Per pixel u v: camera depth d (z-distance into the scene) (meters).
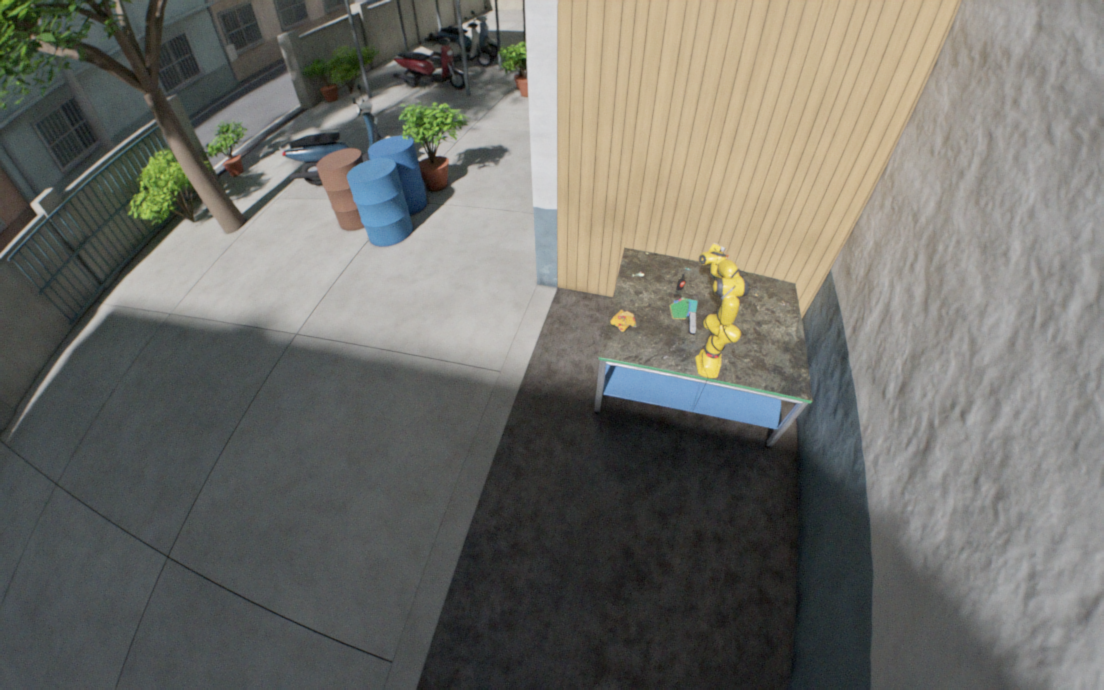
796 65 2.128
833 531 2.609
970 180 1.584
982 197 1.503
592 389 3.768
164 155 4.707
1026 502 1.156
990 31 1.226
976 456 1.475
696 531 3.148
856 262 2.881
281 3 9.828
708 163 2.915
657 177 3.127
